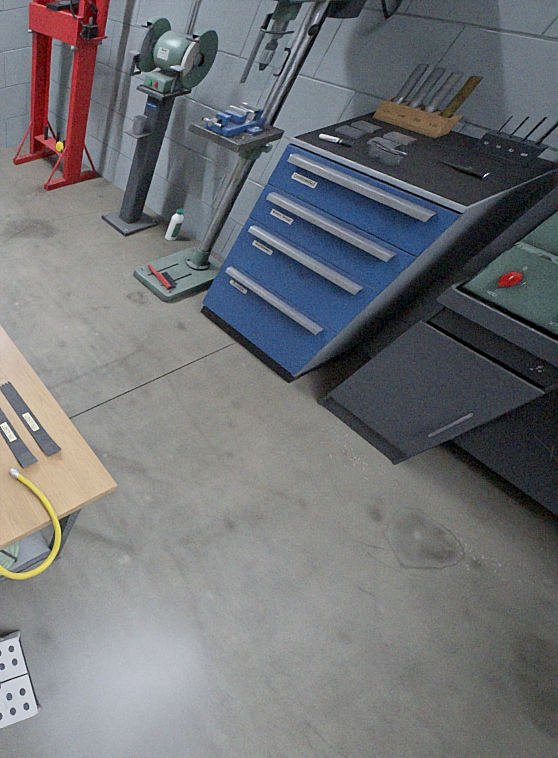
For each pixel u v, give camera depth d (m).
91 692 1.321
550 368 1.219
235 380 2.066
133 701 1.301
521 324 1.196
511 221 1.490
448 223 1.249
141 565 1.550
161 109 2.318
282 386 2.029
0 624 1.452
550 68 1.288
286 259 1.756
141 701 1.300
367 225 1.440
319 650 1.358
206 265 2.536
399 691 1.283
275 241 1.739
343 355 2.126
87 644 1.402
